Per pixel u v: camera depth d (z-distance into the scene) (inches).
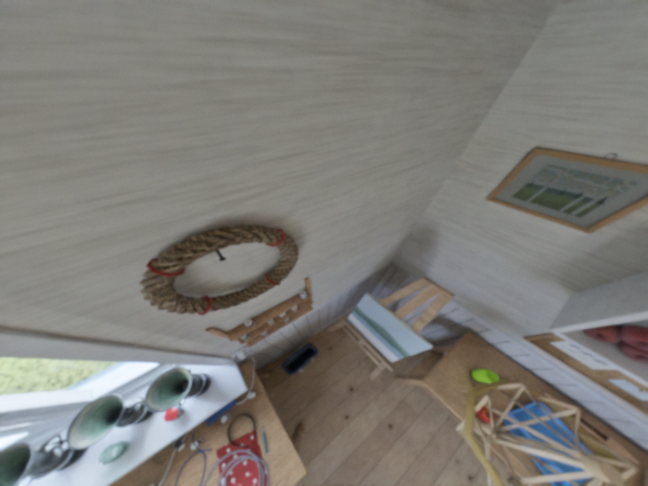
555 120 21.15
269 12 8.14
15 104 6.49
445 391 39.99
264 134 11.58
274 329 37.31
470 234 35.61
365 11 9.94
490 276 37.35
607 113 18.61
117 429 31.99
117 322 15.87
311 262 27.88
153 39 7.05
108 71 7.02
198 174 11.16
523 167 24.62
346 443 52.96
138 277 13.90
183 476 32.56
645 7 14.93
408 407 58.48
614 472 19.23
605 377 31.70
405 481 47.97
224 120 9.99
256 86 9.70
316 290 38.37
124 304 14.95
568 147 21.52
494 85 21.09
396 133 17.97
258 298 26.86
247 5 7.68
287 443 35.33
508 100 22.88
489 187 29.24
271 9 8.11
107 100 7.47
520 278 33.37
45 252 9.85
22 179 7.73
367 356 69.01
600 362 30.97
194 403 34.41
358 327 52.51
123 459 29.50
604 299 22.69
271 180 14.17
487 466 24.66
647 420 31.05
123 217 10.64
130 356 19.48
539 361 39.88
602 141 19.69
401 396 60.46
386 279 67.41
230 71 8.79
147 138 8.88
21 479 23.17
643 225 20.71
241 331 28.95
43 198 8.43
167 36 7.17
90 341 15.51
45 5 5.63
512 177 26.00
